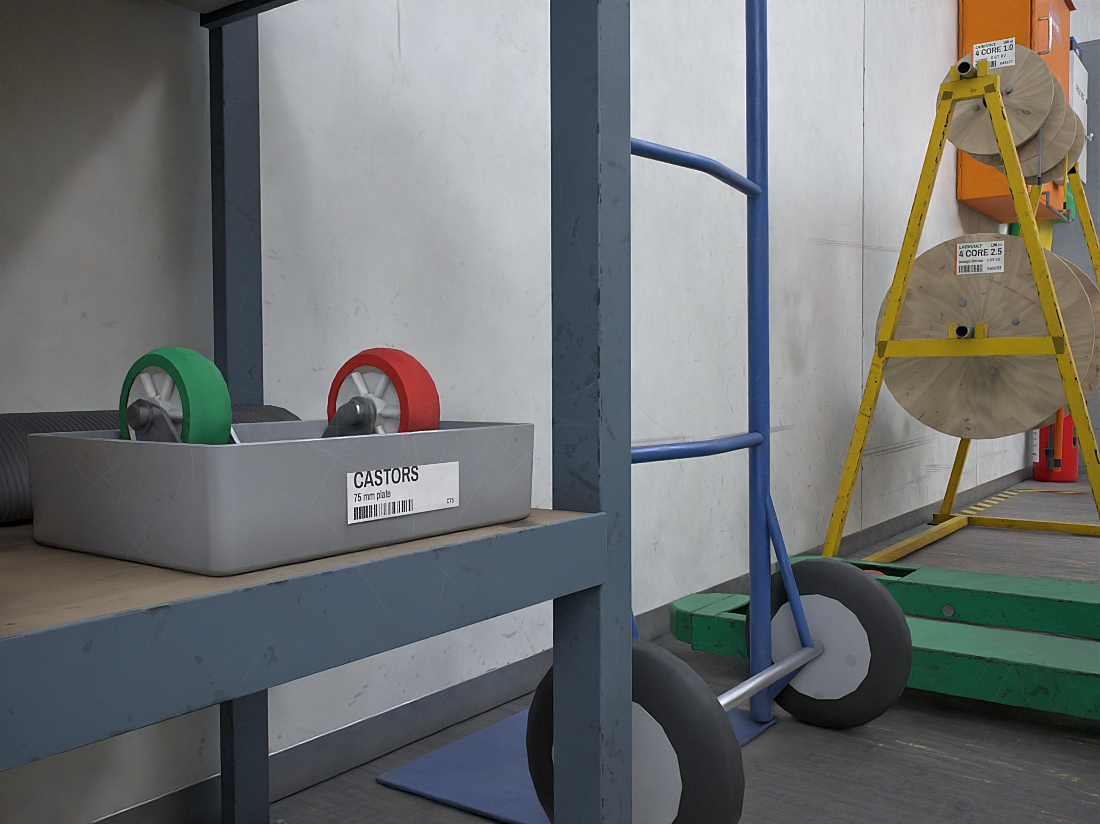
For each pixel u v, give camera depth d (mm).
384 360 571
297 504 478
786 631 1197
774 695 1177
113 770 853
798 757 1101
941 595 1591
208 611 408
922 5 2739
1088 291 2054
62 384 812
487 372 1250
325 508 492
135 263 862
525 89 1303
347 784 1034
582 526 629
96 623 369
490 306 1252
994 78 1829
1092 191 4166
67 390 815
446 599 526
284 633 440
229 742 896
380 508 522
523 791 996
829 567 1174
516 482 616
